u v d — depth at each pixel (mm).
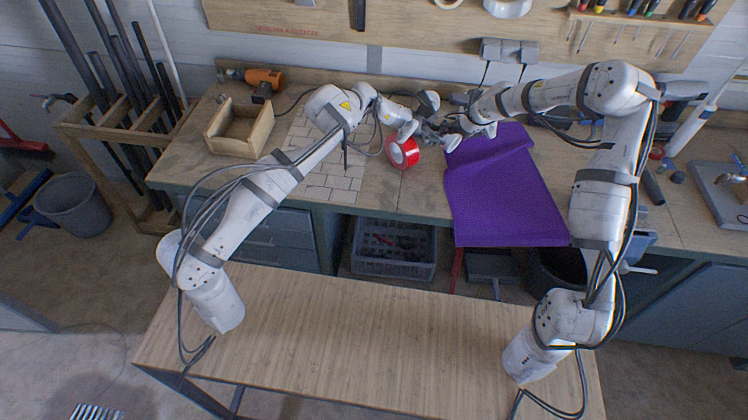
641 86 654
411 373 911
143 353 928
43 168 2490
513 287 1882
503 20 1336
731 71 1378
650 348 1877
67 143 1685
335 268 1950
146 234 2230
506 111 923
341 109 782
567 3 1265
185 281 723
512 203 1258
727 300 1369
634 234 1027
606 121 737
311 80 1638
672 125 1402
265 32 1503
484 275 1864
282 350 938
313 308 1007
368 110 1087
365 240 2032
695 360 1845
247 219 752
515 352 850
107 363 1789
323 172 1332
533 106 840
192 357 924
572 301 675
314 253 1544
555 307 676
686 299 1403
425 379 903
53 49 1751
